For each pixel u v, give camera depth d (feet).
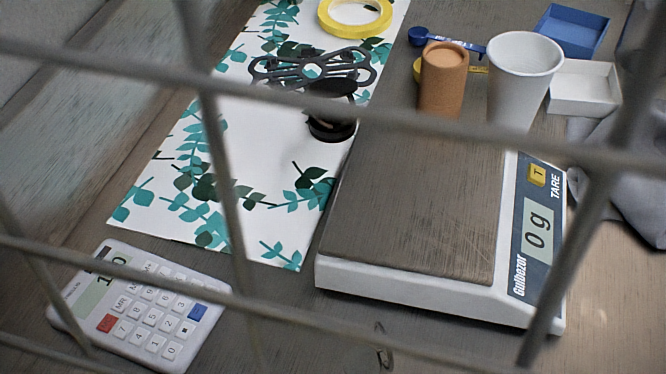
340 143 2.477
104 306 1.938
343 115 0.239
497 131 0.227
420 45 2.913
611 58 2.831
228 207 0.322
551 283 0.293
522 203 2.076
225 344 1.908
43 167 1.994
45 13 1.985
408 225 1.944
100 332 1.881
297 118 2.581
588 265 2.079
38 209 2.012
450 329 1.929
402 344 0.352
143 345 1.858
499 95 2.313
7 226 0.409
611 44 2.902
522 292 1.855
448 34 2.978
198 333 1.889
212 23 2.925
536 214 2.069
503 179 2.121
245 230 2.191
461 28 3.009
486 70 2.675
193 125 2.563
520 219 2.029
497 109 2.370
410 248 1.885
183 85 0.253
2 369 1.865
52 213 2.084
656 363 1.842
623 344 1.885
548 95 2.583
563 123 2.546
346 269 1.898
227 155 0.299
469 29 3.002
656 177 0.216
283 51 2.894
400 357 1.869
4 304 1.949
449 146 2.176
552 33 2.957
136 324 1.902
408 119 0.234
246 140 2.498
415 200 2.012
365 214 1.977
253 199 2.288
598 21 2.940
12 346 0.541
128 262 2.045
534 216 2.059
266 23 3.050
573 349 1.877
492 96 2.355
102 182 2.326
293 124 2.557
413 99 2.663
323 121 2.419
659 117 2.299
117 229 2.216
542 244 1.999
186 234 2.184
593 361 1.850
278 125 2.554
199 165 2.409
